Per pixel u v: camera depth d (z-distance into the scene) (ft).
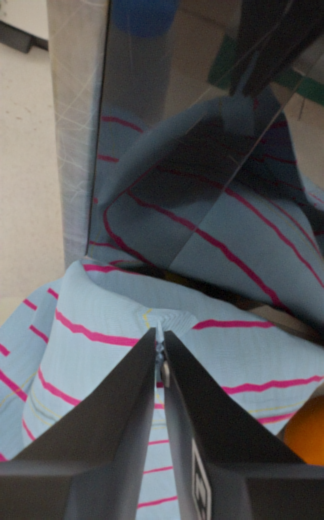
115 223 0.577
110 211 0.548
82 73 0.331
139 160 0.420
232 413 0.269
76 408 0.272
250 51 0.270
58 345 0.559
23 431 0.670
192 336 0.647
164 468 0.627
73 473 0.166
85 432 0.248
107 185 0.487
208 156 0.379
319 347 0.725
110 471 0.222
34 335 0.758
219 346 0.647
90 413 0.267
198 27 0.266
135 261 0.689
